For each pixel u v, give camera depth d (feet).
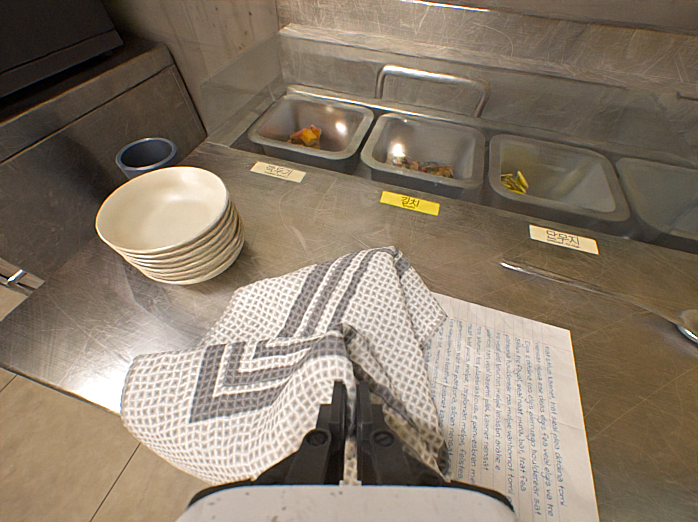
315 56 1.467
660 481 0.593
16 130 1.344
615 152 1.336
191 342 0.731
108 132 1.734
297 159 1.325
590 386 0.701
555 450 0.617
